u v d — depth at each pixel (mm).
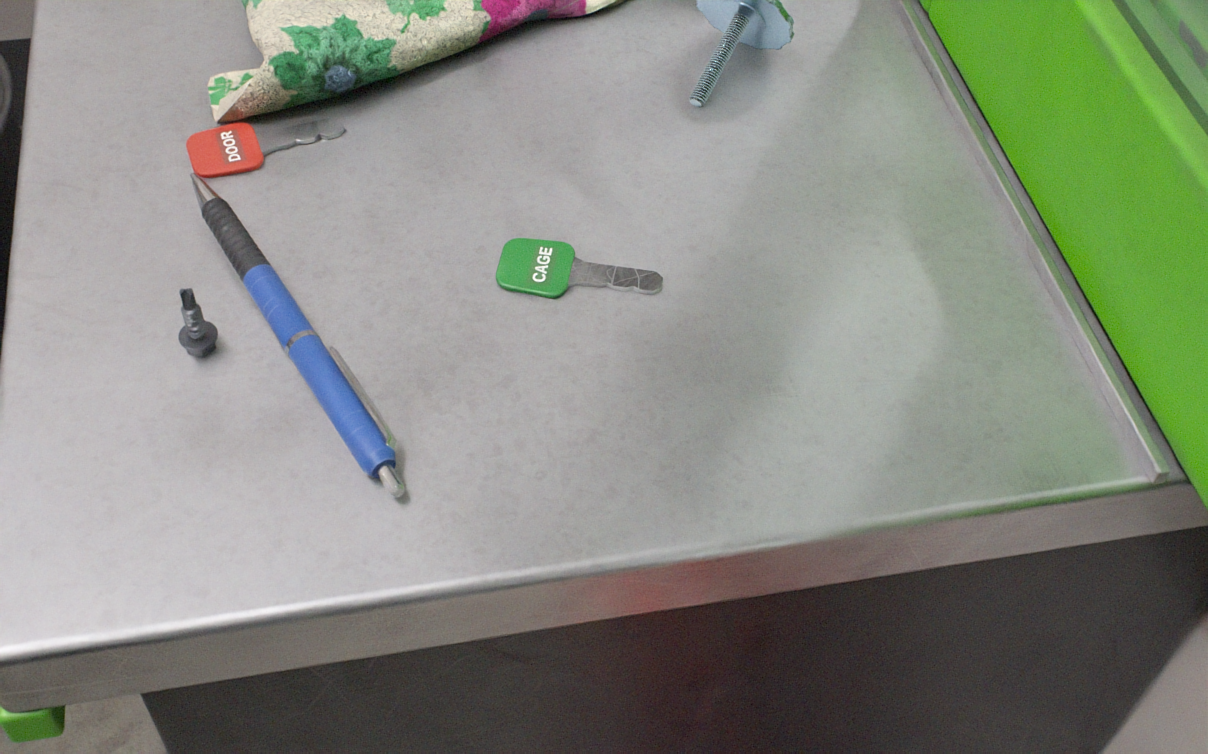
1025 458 388
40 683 347
